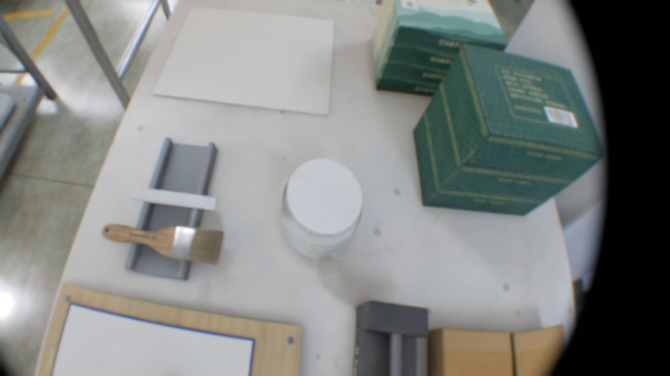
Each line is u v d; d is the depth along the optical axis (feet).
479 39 1.673
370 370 1.233
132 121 2.008
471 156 1.279
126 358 1.286
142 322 1.364
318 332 1.417
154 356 1.296
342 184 1.403
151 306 1.407
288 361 1.306
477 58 1.341
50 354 1.274
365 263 1.575
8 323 3.562
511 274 1.534
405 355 1.258
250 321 1.386
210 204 1.632
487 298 1.478
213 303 1.476
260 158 1.876
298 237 1.387
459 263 1.571
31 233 4.210
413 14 1.752
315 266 1.567
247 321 1.386
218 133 1.964
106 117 5.263
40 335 3.539
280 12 2.582
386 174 1.830
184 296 1.489
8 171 4.718
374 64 2.254
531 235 1.639
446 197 1.609
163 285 1.512
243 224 1.672
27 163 4.798
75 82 5.695
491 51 1.371
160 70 2.238
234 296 1.493
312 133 1.970
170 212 1.687
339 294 1.501
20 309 3.674
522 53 2.424
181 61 2.258
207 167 1.761
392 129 1.992
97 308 1.391
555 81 1.297
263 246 1.614
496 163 1.294
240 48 2.328
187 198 1.638
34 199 4.479
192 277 1.534
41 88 5.126
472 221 1.686
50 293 3.811
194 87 2.131
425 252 1.602
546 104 1.218
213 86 2.136
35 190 4.556
